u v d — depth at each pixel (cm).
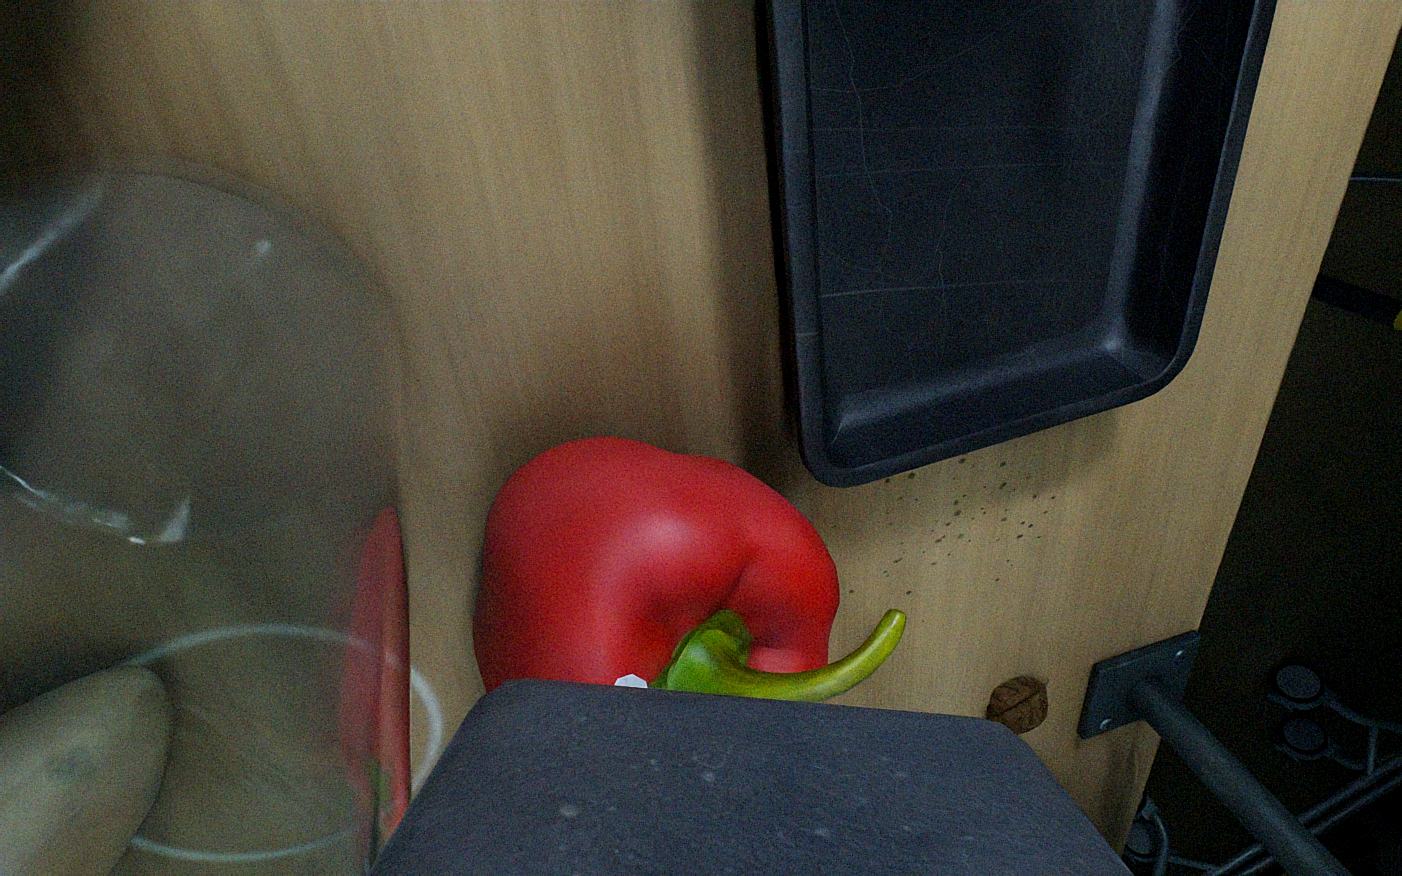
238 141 15.3
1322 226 24.8
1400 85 127.1
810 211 16.8
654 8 16.3
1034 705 31.8
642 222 18.4
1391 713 248.9
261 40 14.6
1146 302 22.7
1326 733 222.3
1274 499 173.2
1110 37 19.1
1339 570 196.3
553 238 18.0
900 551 26.4
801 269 17.4
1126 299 23.0
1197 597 33.1
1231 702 213.8
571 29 16.0
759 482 18.5
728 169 18.4
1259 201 23.5
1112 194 21.4
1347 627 212.2
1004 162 19.9
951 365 22.6
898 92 18.2
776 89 15.5
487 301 18.2
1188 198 20.5
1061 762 36.6
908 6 17.3
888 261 20.3
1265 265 24.9
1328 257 141.5
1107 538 29.3
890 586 27.1
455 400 19.2
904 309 21.2
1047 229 21.3
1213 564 32.2
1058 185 20.7
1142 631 33.1
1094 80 19.5
